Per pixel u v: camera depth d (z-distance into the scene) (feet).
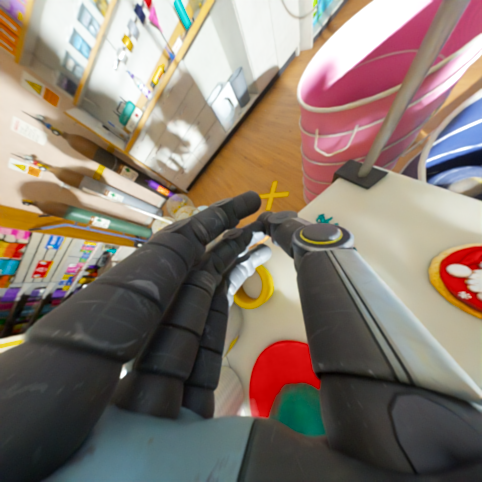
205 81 5.525
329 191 0.859
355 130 1.205
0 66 3.509
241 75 4.859
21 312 9.284
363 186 0.746
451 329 0.483
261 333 0.849
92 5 3.503
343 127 1.281
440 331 0.494
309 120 1.462
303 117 1.552
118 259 8.634
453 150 1.390
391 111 0.463
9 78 3.668
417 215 0.610
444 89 1.022
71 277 8.639
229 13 3.874
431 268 0.535
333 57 1.558
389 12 1.278
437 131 0.930
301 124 1.756
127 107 4.135
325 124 1.345
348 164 0.818
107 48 4.016
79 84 3.896
